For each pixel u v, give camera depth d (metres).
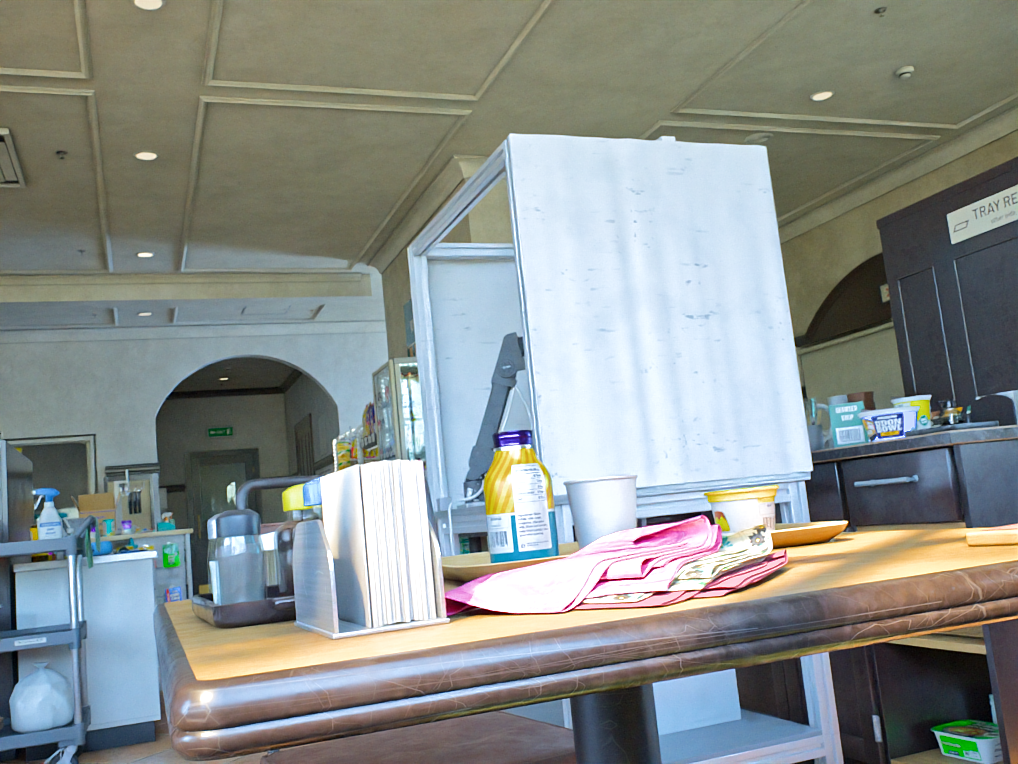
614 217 2.203
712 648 0.502
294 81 5.324
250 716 0.419
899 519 2.263
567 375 2.104
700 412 2.199
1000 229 2.574
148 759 3.737
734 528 0.987
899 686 2.397
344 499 0.599
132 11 4.470
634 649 0.485
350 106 5.685
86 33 4.599
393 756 1.323
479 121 6.116
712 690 2.366
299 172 6.665
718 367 2.234
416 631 0.539
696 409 2.197
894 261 2.937
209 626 0.711
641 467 2.123
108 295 8.641
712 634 0.501
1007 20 5.456
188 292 8.883
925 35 5.542
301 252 8.551
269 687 0.426
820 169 7.727
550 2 4.730
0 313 9.568
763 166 2.371
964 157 7.352
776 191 8.185
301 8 4.593
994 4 5.251
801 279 9.205
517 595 0.587
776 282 2.328
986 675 2.493
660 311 2.202
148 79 5.131
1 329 10.218
